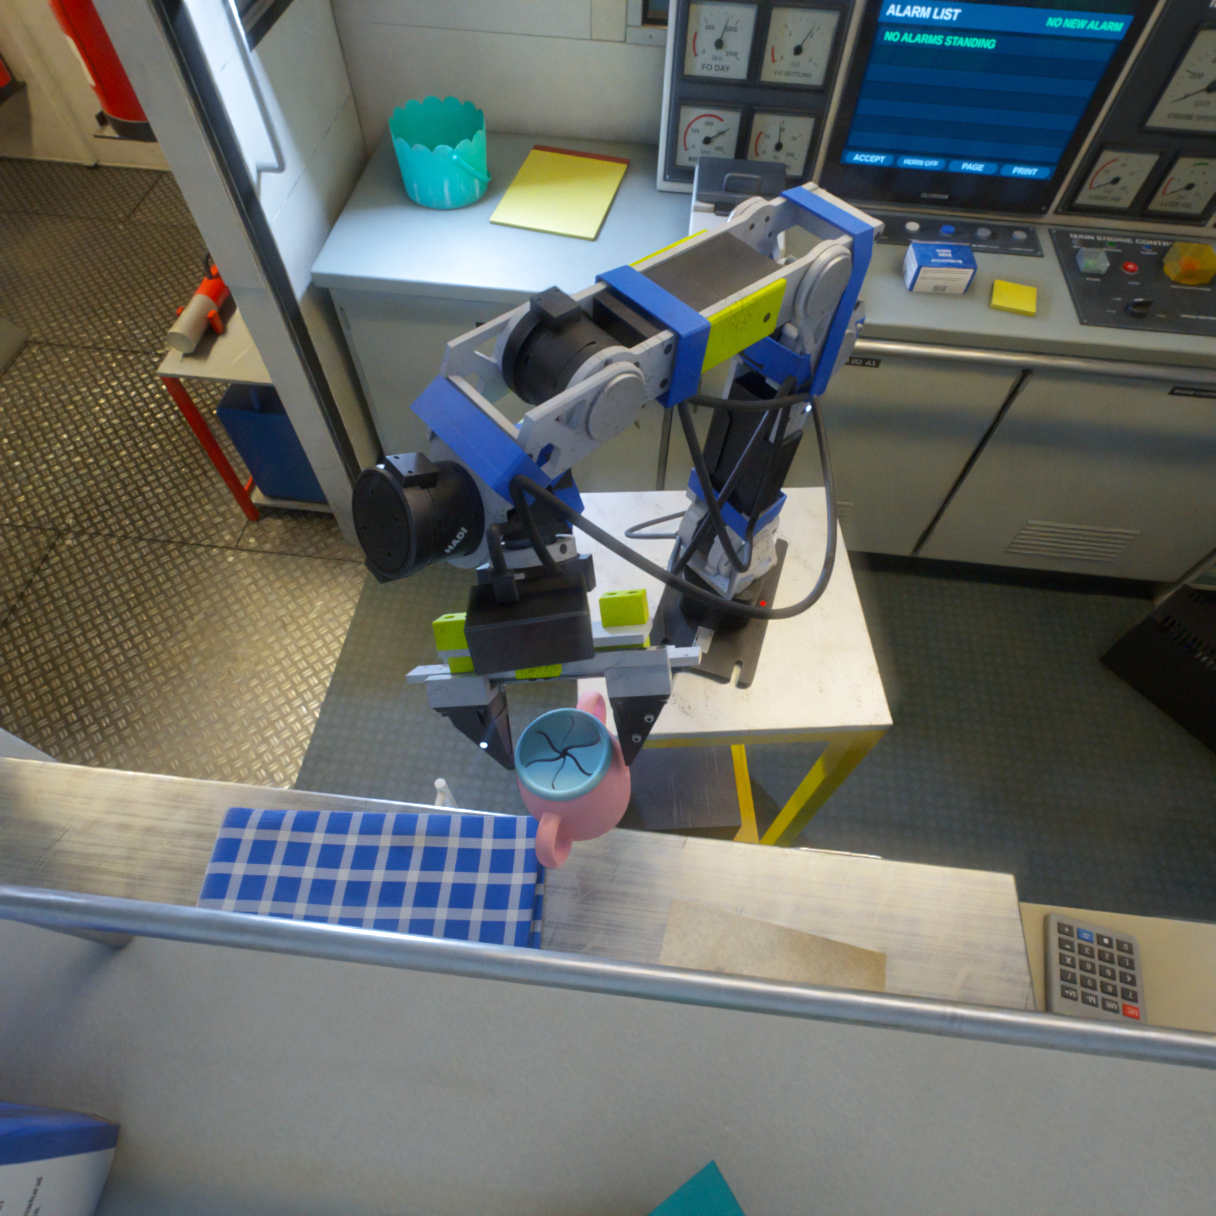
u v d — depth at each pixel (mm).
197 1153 199
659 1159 201
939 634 1946
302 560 2024
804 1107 208
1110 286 1397
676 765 1405
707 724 804
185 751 1733
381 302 1442
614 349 396
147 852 741
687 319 424
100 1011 216
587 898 728
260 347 1493
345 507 1909
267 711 1790
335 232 1432
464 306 1430
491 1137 203
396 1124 204
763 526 695
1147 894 1613
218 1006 217
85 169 3004
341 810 767
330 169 1462
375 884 725
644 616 490
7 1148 161
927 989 693
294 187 1335
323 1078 209
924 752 1773
